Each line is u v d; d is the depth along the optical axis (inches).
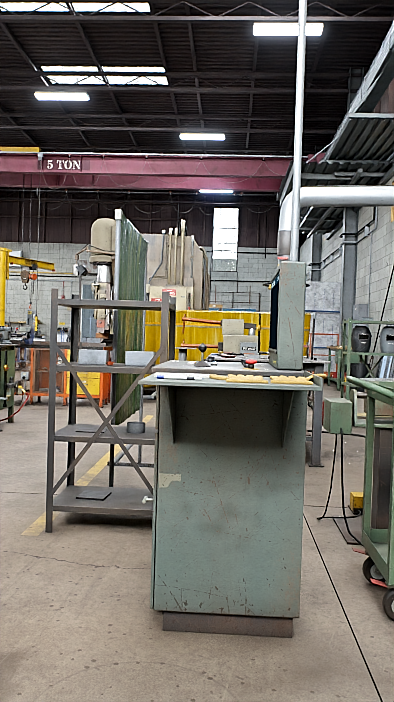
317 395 197.35
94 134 765.55
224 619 84.01
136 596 95.39
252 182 737.90
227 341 285.55
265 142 776.55
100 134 765.02
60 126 744.13
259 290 1046.05
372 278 494.12
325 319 615.20
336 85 596.30
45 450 210.66
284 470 82.30
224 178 739.56
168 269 388.13
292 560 82.53
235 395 82.41
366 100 407.70
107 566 107.33
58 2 447.85
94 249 388.31
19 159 688.65
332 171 461.38
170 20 440.75
